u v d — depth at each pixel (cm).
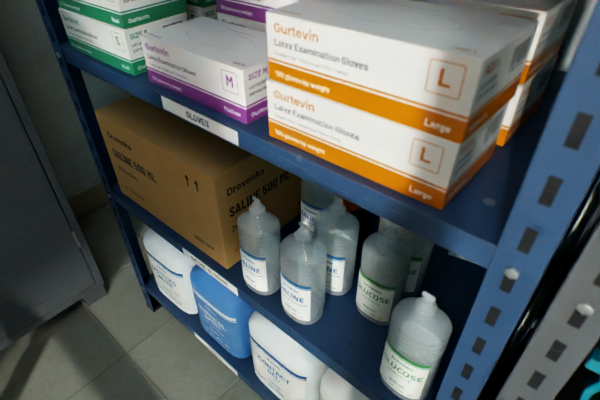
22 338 127.4
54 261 118.4
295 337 72.2
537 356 38.3
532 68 44.5
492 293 38.3
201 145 77.1
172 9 69.7
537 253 33.4
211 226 77.9
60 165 158.1
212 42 58.9
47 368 119.3
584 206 70.1
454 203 40.9
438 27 37.3
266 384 98.9
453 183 39.3
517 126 50.1
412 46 34.3
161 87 65.4
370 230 90.0
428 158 38.2
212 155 74.3
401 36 35.8
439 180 38.6
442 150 36.9
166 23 69.7
